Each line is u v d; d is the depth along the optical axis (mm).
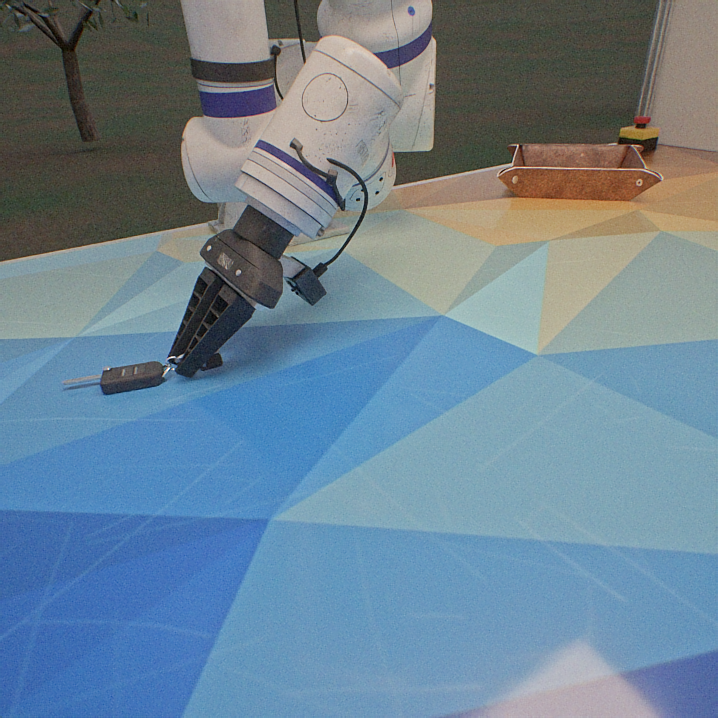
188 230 1027
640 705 291
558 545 380
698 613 334
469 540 386
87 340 666
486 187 1211
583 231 936
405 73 768
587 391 535
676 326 639
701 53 1382
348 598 351
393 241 931
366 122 522
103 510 425
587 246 874
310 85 512
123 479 454
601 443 469
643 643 319
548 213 1031
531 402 523
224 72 596
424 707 293
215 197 686
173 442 492
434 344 625
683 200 1066
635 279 757
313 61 519
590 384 545
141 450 484
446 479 439
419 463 456
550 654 315
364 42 723
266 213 536
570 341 619
